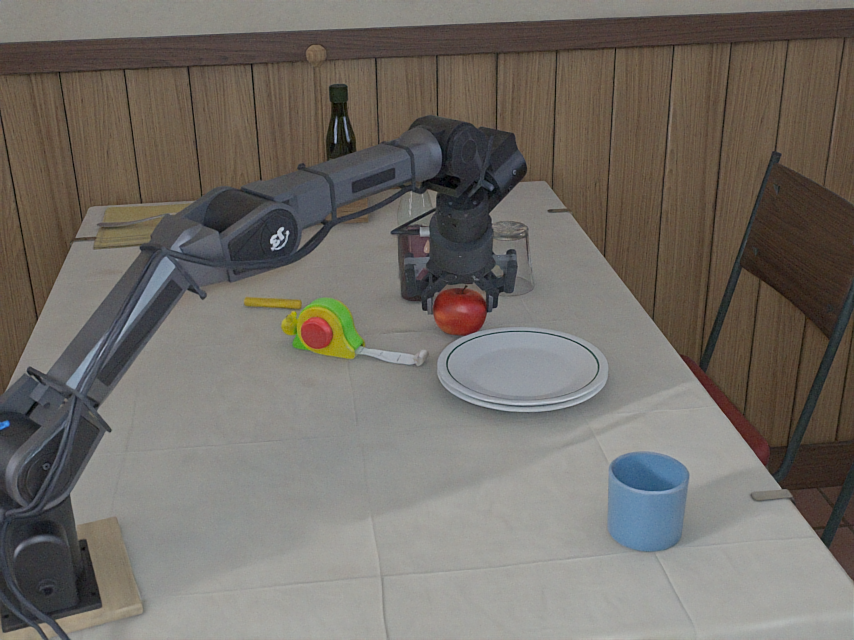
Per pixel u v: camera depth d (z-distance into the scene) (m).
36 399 0.930
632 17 1.945
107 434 1.208
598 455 1.150
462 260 1.272
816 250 1.753
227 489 1.105
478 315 1.395
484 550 1.006
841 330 1.647
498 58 1.958
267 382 1.312
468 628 0.910
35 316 2.047
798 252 1.801
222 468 1.140
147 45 1.851
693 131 2.060
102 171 1.950
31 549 0.886
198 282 0.965
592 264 1.635
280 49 1.881
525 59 1.963
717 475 1.111
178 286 0.954
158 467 1.145
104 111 1.908
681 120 2.048
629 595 0.944
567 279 1.584
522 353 1.337
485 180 1.249
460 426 1.210
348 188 1.073
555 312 1.480
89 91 1.891
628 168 2.074
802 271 1.784
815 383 1.684
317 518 1.056
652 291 2.188
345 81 1.938
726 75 2.023
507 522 1.045
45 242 1.990
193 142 1.949
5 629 0.898
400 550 1.008
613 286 1.558
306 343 1.361
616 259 2.148
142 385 1.311
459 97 1.976
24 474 0.870
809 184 1.792
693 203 2.120
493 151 1.226
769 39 1.983
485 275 1.362
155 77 1.894
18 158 1.922
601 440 1.177
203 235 0.952
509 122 2.007
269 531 1.038
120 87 1.895
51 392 0.936
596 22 1.931
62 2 1.825
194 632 0.911
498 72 1.968
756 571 0.971
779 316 2.247
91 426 0.904
